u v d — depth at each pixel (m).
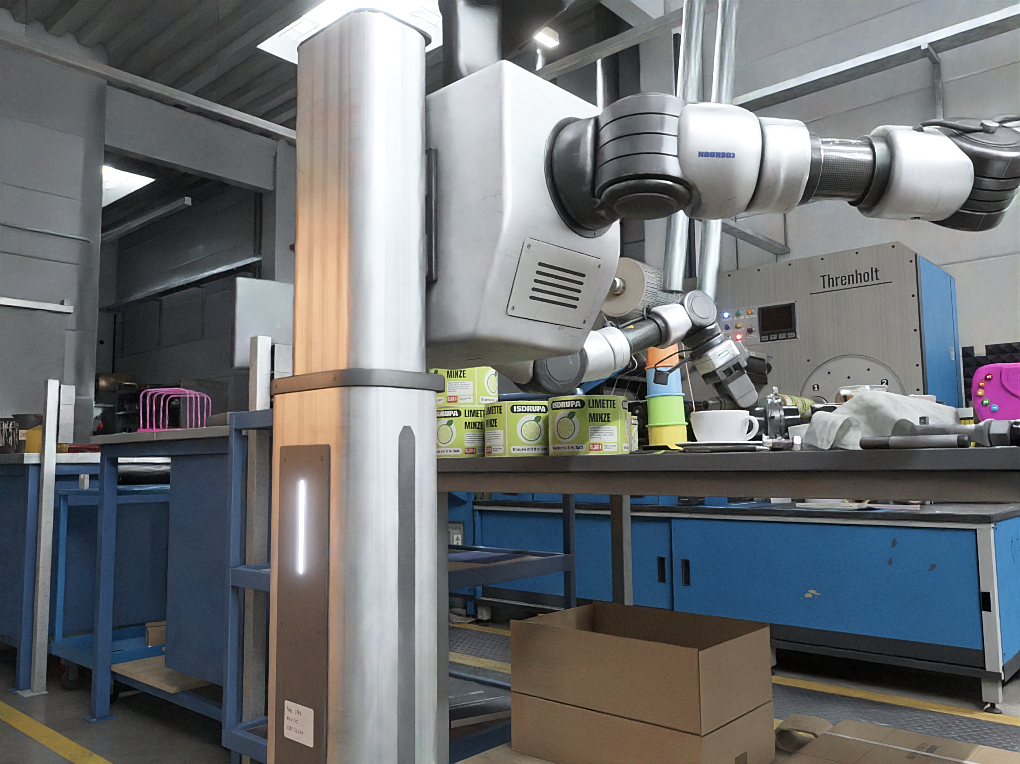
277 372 2.159
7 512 3.309
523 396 2.437
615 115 0.769
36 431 3.196
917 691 2.929
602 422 1.401
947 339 3.758
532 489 1.482
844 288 3.662
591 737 1.585
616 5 6.118
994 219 0.807
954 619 2.748
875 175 0.777
